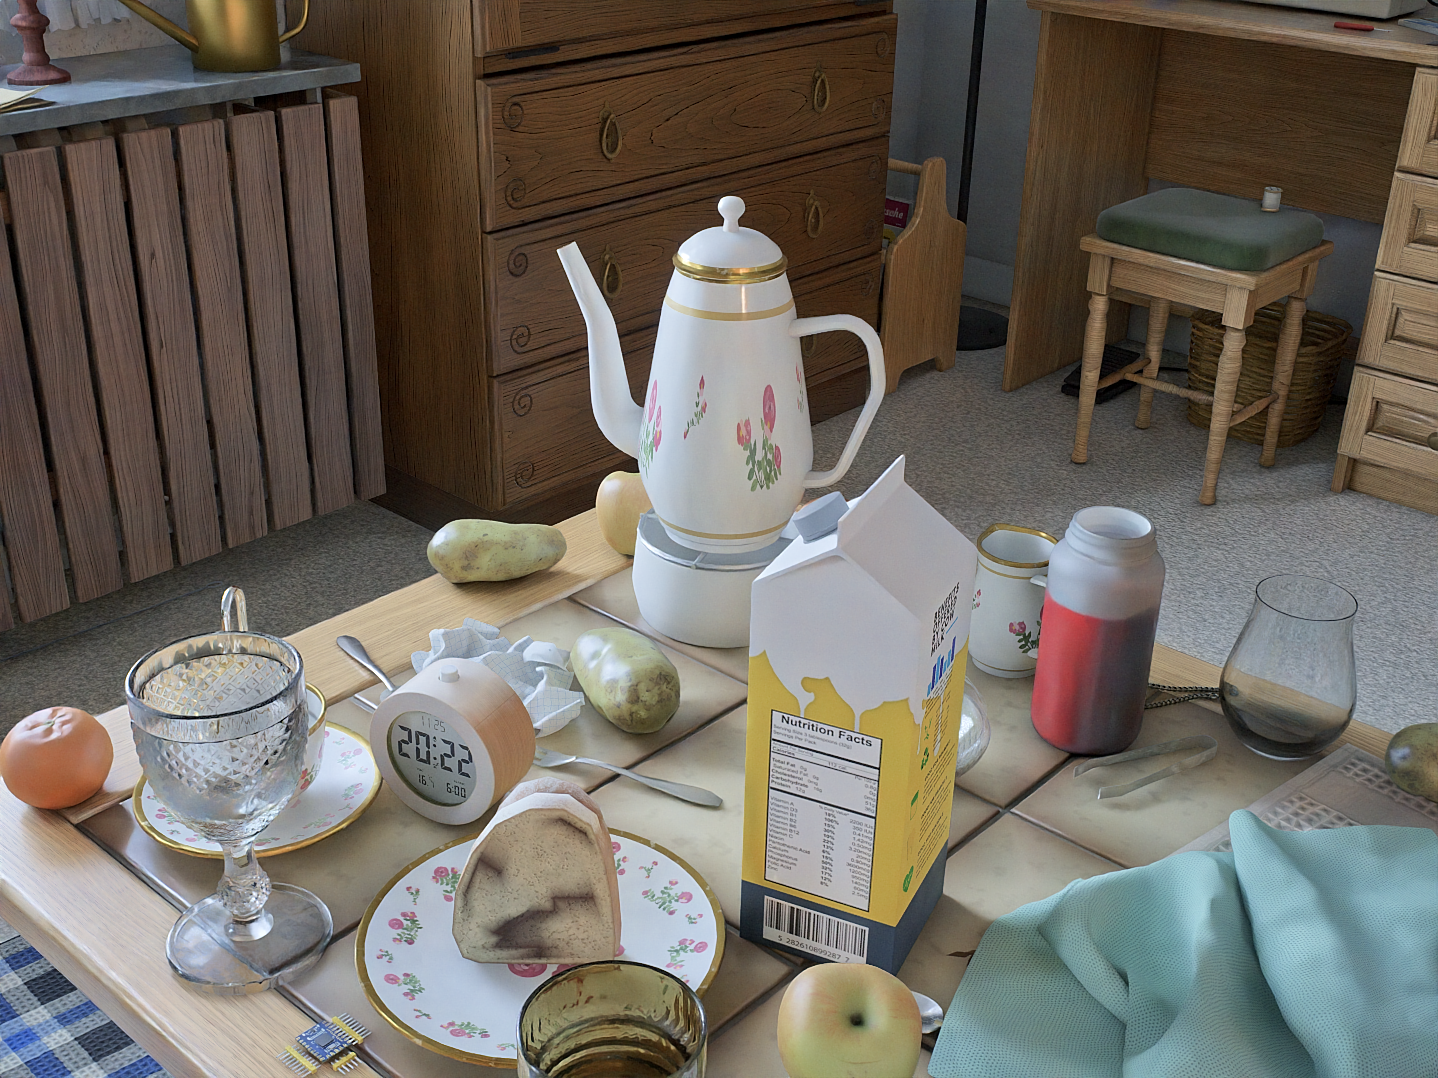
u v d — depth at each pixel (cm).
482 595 124.7
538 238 236.3
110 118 200.5
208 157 213.3
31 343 212.4
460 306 238.6
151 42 231.7
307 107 222.2
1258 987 85.5
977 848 97.8
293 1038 82.3
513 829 82.7
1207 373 304.6
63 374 207.7
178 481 225.5
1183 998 84.7
